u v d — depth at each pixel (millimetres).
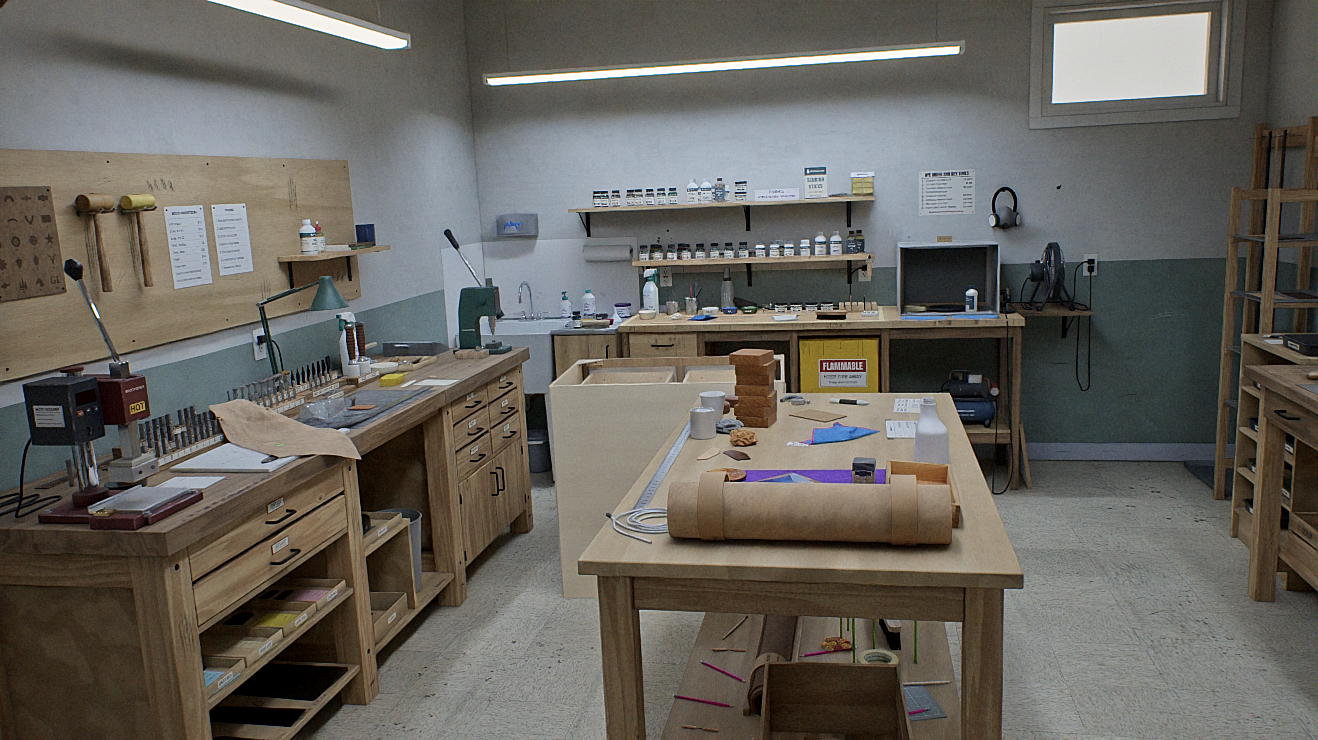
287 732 2864
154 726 2427
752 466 2608
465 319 4645
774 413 3065
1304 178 4604
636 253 5928
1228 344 4765
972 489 2339
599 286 6008
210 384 3556
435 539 3999
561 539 4034
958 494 2307
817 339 5288
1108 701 3110
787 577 1927
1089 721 3003
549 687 3349
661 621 3817
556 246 6012
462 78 5829
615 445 3934
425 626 3868
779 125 5640
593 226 5950
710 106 5692
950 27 5379
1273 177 4883
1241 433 4323
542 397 6212
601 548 2063
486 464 4338
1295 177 4832
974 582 1860
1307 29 4696
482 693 3330
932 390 5754
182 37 3430
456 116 5737
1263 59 5131
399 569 3654
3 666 2572
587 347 5469
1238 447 4336
